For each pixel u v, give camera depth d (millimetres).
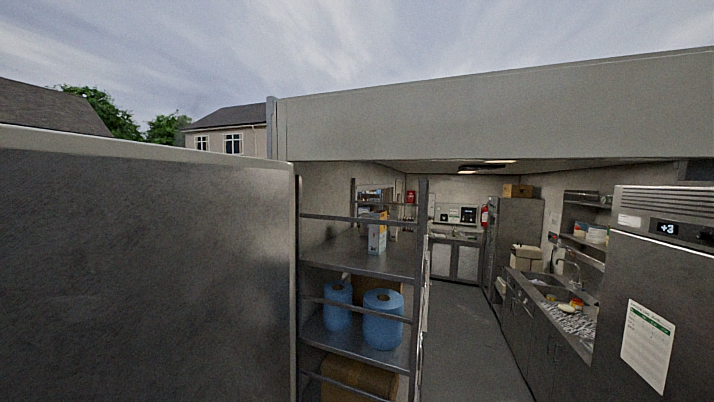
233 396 610
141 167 395
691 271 771
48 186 301
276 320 761
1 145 267
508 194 3471
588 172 2296
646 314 922
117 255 372
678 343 796
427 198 1472
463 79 620
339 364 1059
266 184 683
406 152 690
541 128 567
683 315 786
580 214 2201
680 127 481
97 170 344
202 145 14287
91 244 342
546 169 2688
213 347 546
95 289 349
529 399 1996
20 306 284
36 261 295
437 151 658
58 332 315
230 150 13485
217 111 16548
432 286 4160
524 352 2200
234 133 13240
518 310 2408
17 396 285
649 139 499
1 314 272
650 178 1625
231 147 13438
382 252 1101
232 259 584
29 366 293
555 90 551
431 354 2508
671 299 830
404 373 854
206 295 522
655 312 886
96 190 344
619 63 507
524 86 573
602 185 2094
